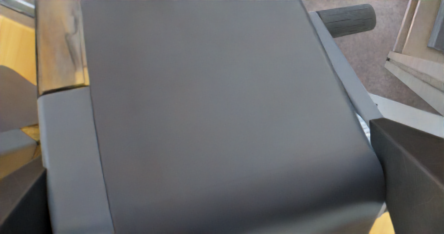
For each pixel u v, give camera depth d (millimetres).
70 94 126
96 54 137
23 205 93
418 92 594
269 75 150
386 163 142
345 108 150
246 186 126
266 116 141
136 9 151
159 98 134
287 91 148
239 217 123
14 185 99
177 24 152
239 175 128
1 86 281
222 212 122
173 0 158
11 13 341
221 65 147
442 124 1178
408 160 124
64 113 122
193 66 144
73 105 125
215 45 151
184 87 139
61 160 114
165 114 132
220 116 137
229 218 122
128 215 112
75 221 106
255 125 138
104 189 114
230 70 147
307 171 134
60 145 116
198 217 119
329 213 136
